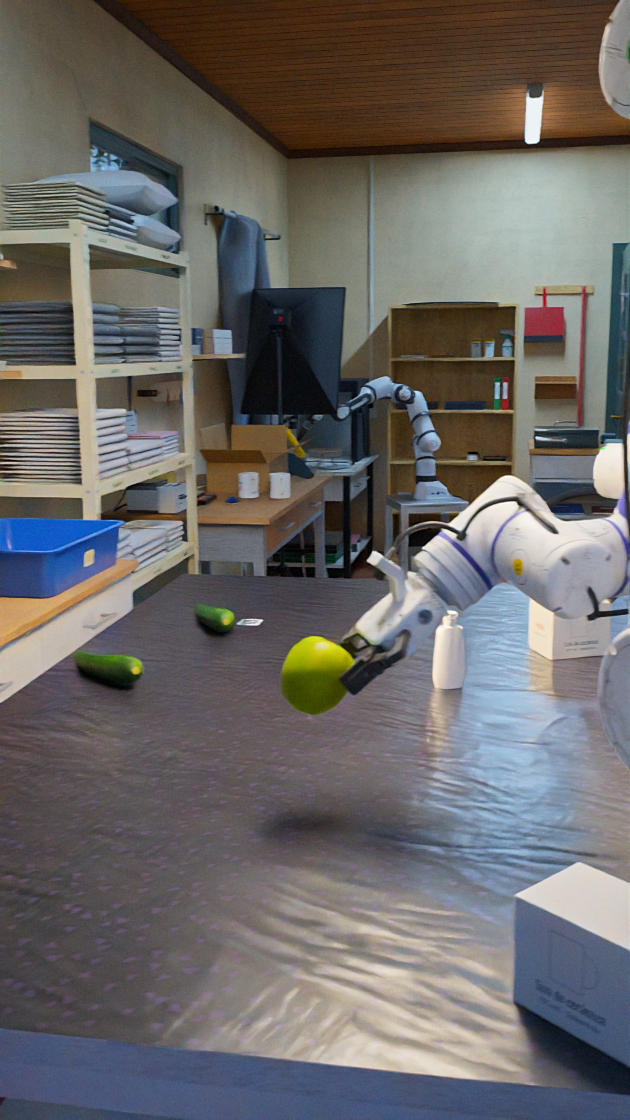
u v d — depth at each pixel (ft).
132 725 5.573
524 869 3.999
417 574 20.252
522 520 4.308
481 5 13.125
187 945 3.508
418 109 18.808
